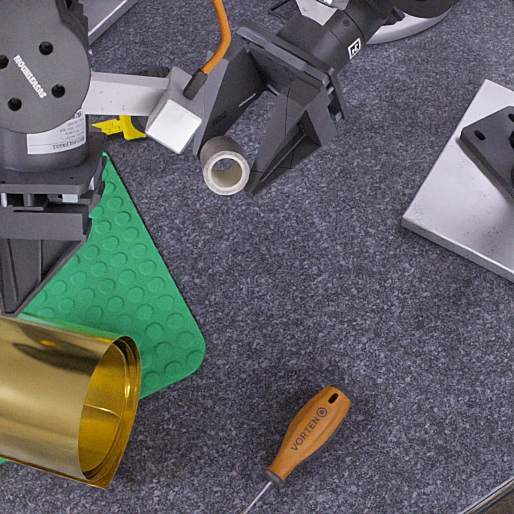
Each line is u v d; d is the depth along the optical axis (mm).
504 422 570
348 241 665
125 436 577
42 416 464
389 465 558
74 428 460
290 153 599
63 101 345
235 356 612
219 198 696
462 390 587
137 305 638
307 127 578
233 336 622
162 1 853
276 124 557
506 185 663
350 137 728
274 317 629
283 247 665
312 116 554
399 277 644
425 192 669
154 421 585
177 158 723
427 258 653
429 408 580
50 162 428
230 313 633
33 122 346
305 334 620
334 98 578
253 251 664
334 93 569
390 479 552
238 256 662
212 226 680
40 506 550
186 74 475
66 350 483
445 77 768
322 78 546
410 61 782
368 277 645
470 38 800
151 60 799
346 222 676
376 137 727
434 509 537
